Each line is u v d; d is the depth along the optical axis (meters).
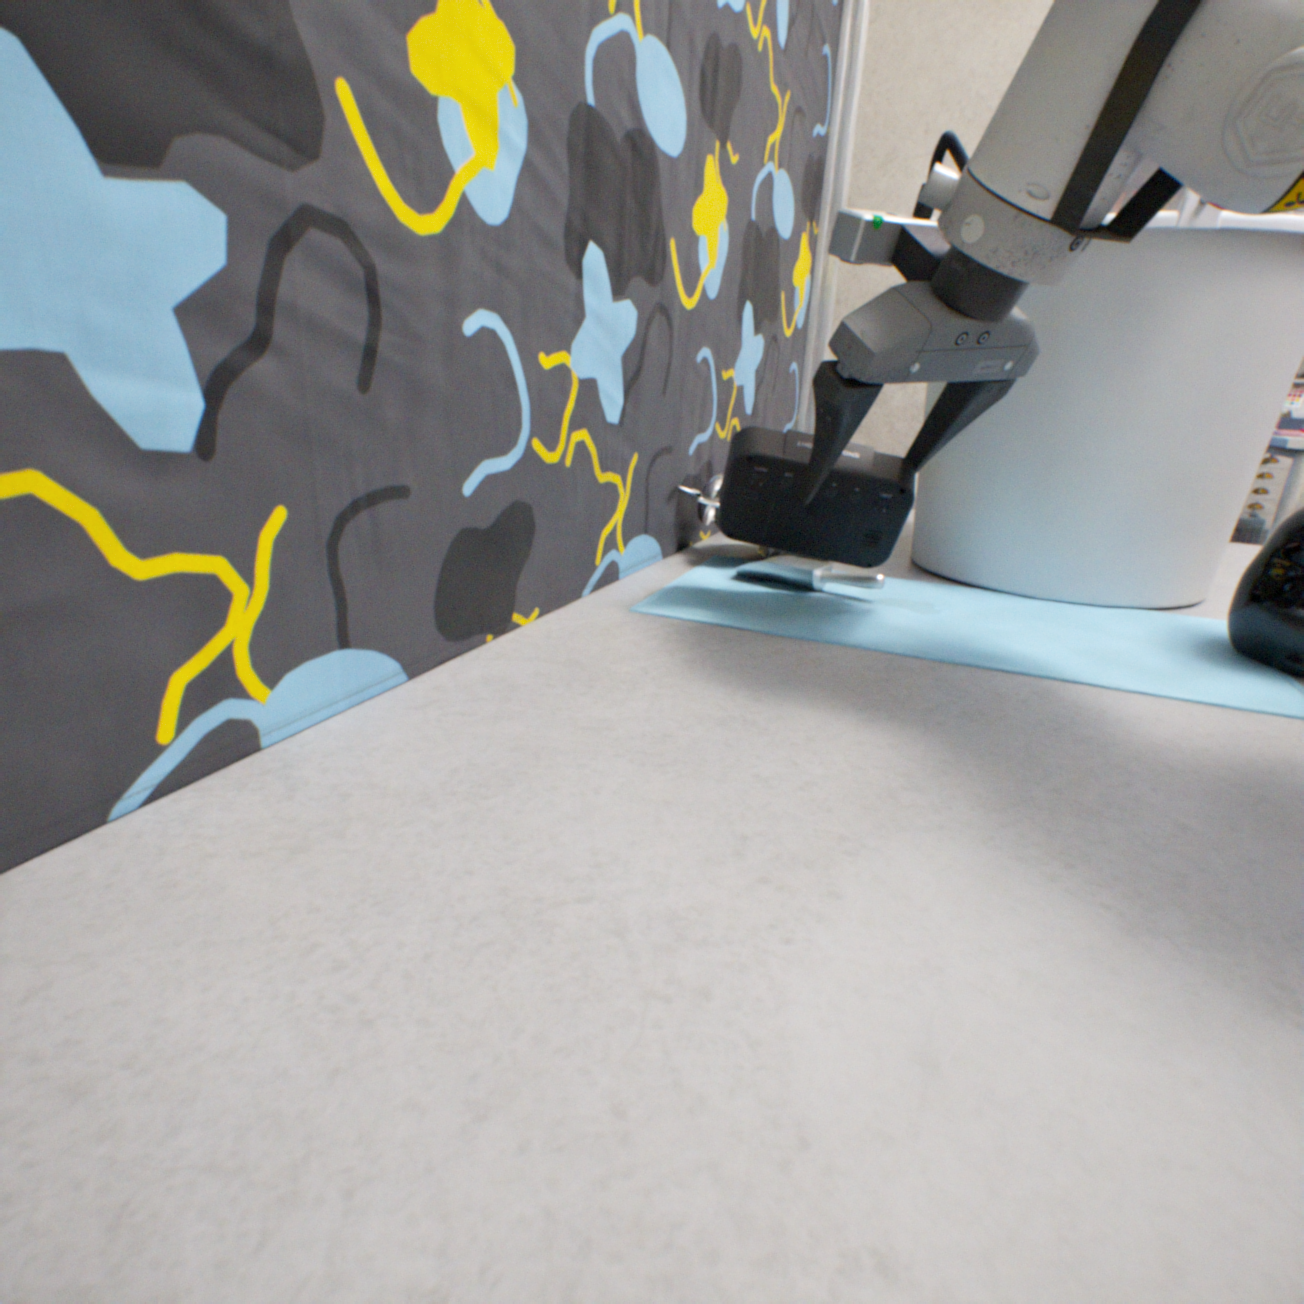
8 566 0.236
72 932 0.226
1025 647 0.519
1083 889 0.269
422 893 0.249
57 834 0.264
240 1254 0.147
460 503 0.433
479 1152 0.168
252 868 0.258
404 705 0.387
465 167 0.389
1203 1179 0.170
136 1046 0.190
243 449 0.302
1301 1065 0.201
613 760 0.342
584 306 0.518
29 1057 0.185
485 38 0.386
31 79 0.220
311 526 0.340
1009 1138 0.177
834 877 0.268
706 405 0.765
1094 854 0.290
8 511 0.234
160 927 0.229
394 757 0.335
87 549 0.256
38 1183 0.158
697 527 0.805
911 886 0.265
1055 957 0.235
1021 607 0.618
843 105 0.987
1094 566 0.619
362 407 0.354
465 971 0.218
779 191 0.856
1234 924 0.255
